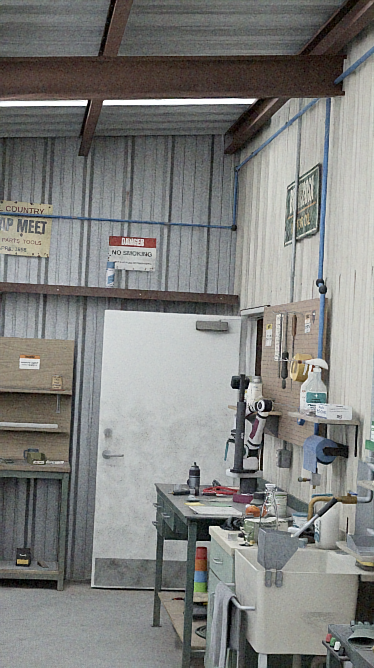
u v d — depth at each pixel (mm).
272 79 6481
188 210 9699
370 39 6069
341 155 6574
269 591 5156
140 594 9061
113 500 9189
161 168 9677
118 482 9194
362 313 6002
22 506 9518
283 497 6640
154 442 9221
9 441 9440
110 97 6317
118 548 9188
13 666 6835
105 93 6311
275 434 7528
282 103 7706
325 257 6826
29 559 9120
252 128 8587
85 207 9572
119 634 7739
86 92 6363
